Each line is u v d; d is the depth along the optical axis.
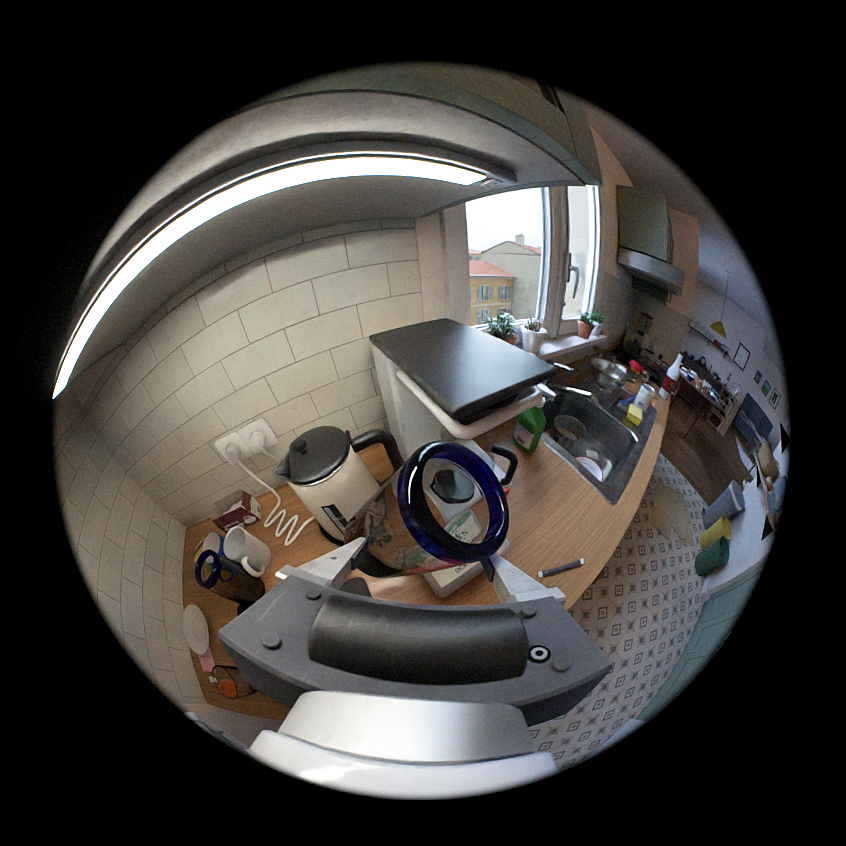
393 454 0.372
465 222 0.320
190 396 0.258
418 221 0.290
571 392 0.577
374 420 0.552
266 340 0.307
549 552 0.330
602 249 0.512
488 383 0.215
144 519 0.191
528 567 0.318
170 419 0.241
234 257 0.181
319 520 0.326
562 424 0.788
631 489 0.377
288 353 0.346
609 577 0.767
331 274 0.297
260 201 0.075
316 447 0.292
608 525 0.333
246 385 0.330
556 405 0.744
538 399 0.257
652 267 0.424
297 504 0.463
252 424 0.370
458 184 0.131
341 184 0.103
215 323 0.227
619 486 0.392
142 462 0.207
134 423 0.166
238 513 0.370
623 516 0.334
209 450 0.339
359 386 0.472
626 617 0.508
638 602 0.536
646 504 1.023
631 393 0.689
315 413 0.454
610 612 0.592
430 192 0.158
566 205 0.315
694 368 1.417
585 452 0.694
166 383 0.206
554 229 0.388
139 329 0.106
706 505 0.660
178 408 0.248
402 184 0.129
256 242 0.171
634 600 0.563
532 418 0.461
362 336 0.405
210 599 0.228
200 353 0.235
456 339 0.313
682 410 1.731
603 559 0.282
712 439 1.126
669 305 0.724
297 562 0.352
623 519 0.329
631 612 0.513
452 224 0.311
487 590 0.301
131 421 0.157
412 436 0.444
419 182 0.127
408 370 0.251
